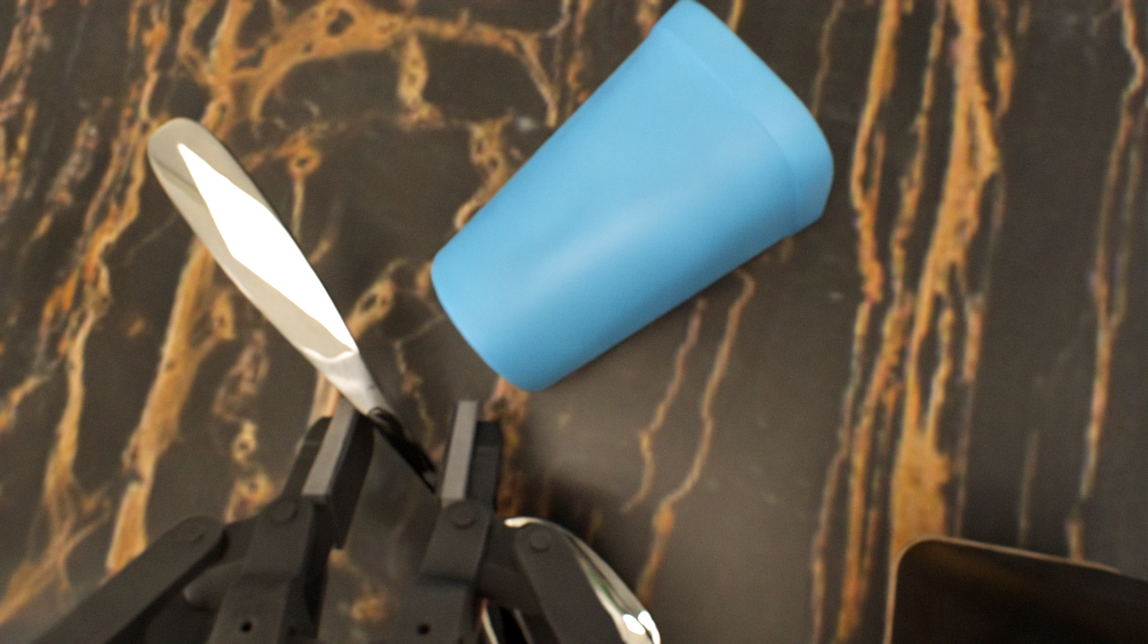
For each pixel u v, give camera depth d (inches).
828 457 8.09
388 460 8.70
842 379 8.22
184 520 6.04
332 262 9.24
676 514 8.19
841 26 8.96
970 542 7.68
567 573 5.82
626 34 9.30
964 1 8.82
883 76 8.78
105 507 9.03
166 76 10.02
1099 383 7.89
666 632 7.98
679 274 6.87
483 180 9.19
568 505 8.35
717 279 7.81
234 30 10.02
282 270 7.09
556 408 8.56
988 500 7.82
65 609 8.86
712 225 6.56
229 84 9.88
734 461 8.21
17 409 9.41
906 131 8.63
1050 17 8.66
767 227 7.01
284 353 9.10
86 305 9.56
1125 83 8.42
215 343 9.24
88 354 9.43
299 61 9.81
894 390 8.13
